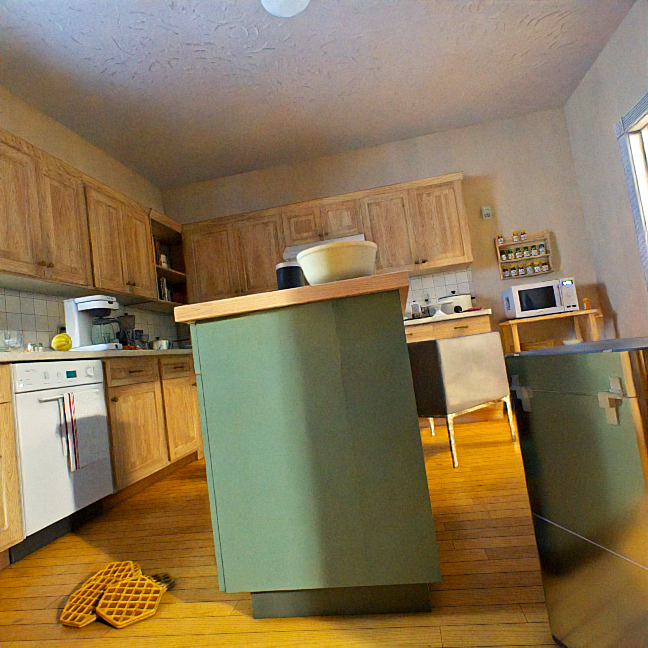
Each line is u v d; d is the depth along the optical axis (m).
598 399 0.798
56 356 2.213
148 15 2.539
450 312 4.042
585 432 0.854
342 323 1.254
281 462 1.261
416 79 3.503
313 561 1.231
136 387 2.885
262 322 1.293
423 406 2.628
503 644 1.039
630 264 3.496
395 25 2.882
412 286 4.396
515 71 3.575
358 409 1.233
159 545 1.939
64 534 2.241
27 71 2.850
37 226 2.616
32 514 1.983
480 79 3.621
